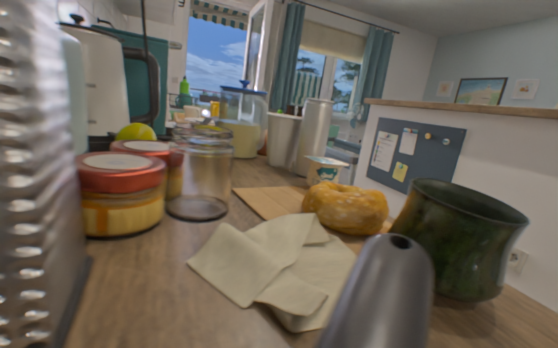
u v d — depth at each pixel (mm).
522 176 979
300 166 549
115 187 226
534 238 939
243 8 3838
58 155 148
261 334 166
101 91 497
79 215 184
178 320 167
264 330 169
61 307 145
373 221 299
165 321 165
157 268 212
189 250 242
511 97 3972
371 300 92
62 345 135
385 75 4739
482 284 203
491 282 204
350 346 78
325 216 304
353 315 88
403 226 238
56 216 142
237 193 394
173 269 214
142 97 658
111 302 173
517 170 993
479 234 196
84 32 468
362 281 101
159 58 649
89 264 193
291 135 583
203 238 266
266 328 171
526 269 955
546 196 915
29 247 119
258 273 206
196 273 213
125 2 1478
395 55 4895
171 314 171
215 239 235
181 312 174
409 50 4975
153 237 255
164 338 154
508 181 1017
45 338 128
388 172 1554
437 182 271
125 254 223
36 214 119
